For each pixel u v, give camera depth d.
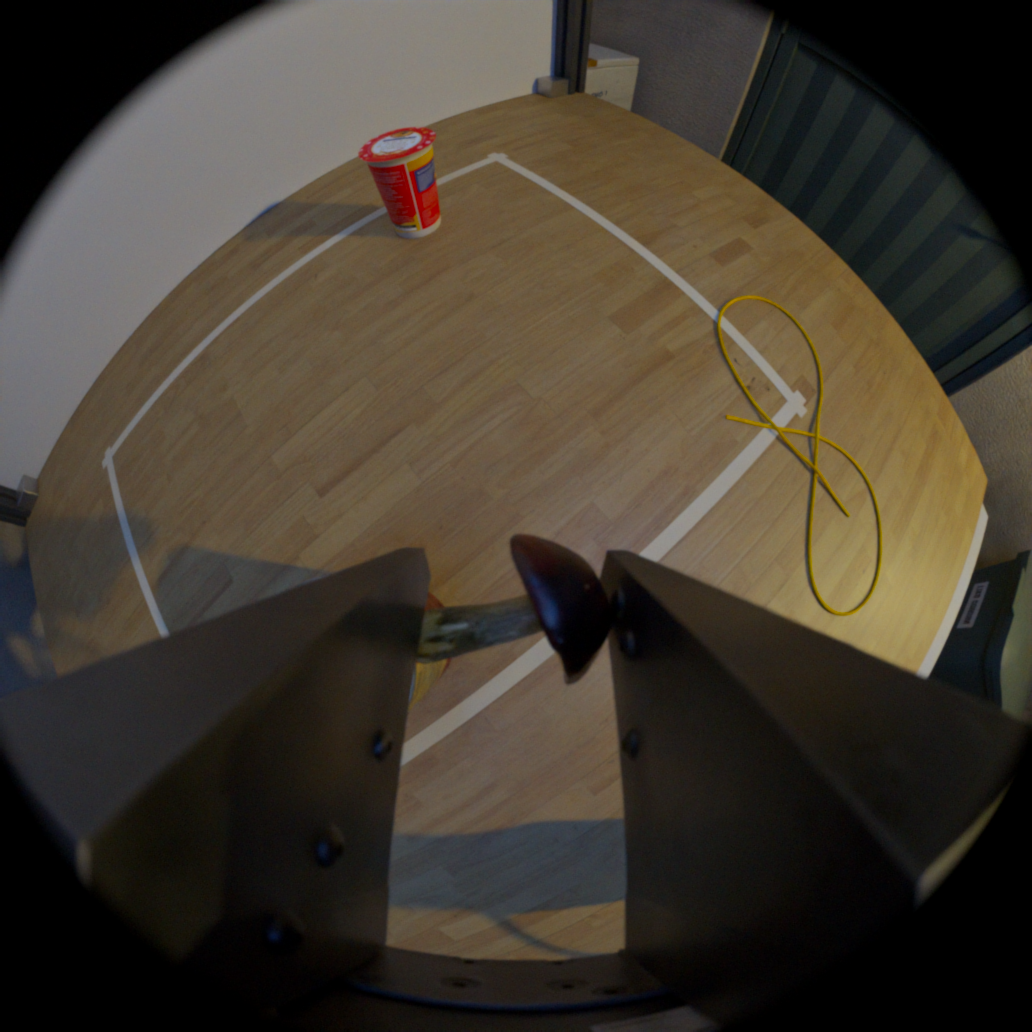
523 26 0.273
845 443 0.298
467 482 0.297
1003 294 0.263
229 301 0.344
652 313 0.323
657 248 0.339
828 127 0.397
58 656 0.270
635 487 0.294
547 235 0.343
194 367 0.329
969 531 0.276
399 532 0.292
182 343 0.337
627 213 0.350
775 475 0.294
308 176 0.370
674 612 0.050
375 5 0.160
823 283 0.336
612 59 0.524
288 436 0.309
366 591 0.059
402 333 0.323
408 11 0.189
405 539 0.291
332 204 0.367
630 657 0.067
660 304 0.325
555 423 0.304
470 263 0.337
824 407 0.305
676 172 0.370
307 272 0.344
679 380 0.310
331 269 0.343
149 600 0.284
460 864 0.242
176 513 0.299
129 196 0.197
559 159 0.373
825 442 0.299
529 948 0.219
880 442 0.298
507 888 0.236
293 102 0.250
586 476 0.296
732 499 0.291
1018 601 0.350
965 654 0.469
